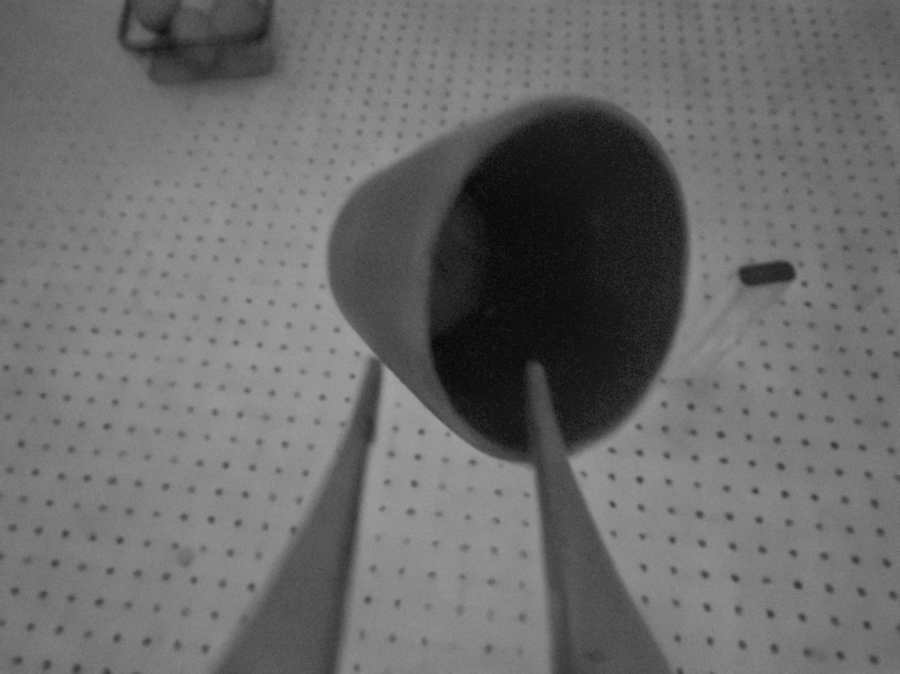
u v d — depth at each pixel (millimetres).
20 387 585
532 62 773
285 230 662
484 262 257
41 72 790
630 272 208
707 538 505
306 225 665
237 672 108
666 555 500
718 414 554
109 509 529
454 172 137
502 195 235
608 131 169
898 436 540
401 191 157
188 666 472
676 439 544
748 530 507
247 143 723
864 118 714
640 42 785
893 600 480
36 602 496
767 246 636
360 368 584
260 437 556
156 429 563
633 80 754
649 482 527
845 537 502
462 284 253
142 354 598
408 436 552
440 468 538
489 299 256
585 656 112
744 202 663
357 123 733
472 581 495
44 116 753
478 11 822
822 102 728
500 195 236
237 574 502
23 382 587
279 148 718
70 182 703
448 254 245
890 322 591
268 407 569
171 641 481
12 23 838
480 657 470
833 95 733
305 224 665
